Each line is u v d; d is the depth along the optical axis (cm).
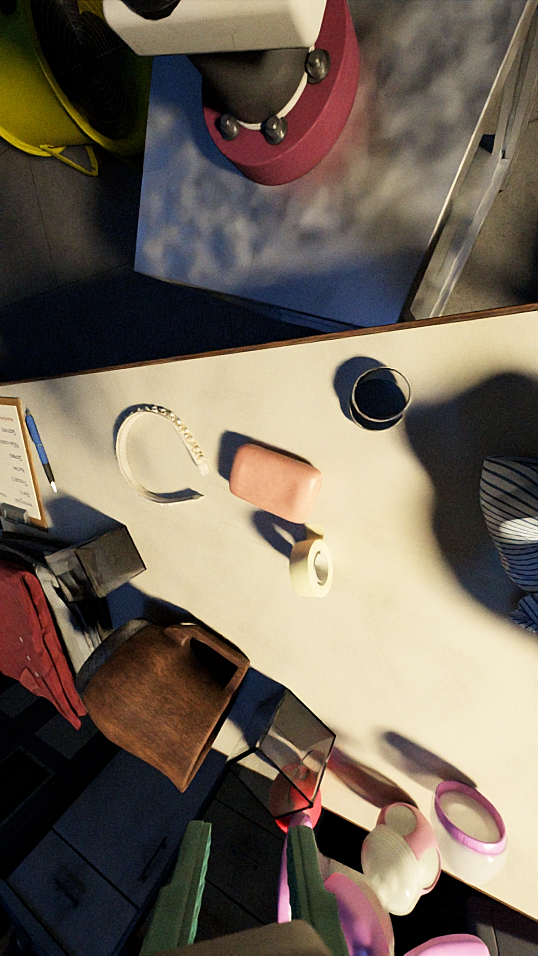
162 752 34.9
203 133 42.3
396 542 29.4
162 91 43.2
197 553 41.5
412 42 31.3
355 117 34.8
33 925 109.5
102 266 131.5
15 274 156.5
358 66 33.2
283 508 30.6
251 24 22.2
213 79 29.9
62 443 48.4
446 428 25.3
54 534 56.4
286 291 42.8
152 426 39.2
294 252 41.1
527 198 72.6
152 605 48.9
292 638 38.1
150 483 42.0
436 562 28.3
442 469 26.1
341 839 156.1
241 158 36.7
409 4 30.8
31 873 122.8
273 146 34.9
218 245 45.3
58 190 131.4
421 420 25.9
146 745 35.3
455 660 29.9
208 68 28.7
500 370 22.8
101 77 91.1
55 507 54.0
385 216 35.9
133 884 118.2
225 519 37.9
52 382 45.6
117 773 154.1
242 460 31.3
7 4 71.9
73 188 127.8
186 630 42.7
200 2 22.1
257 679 42.7
